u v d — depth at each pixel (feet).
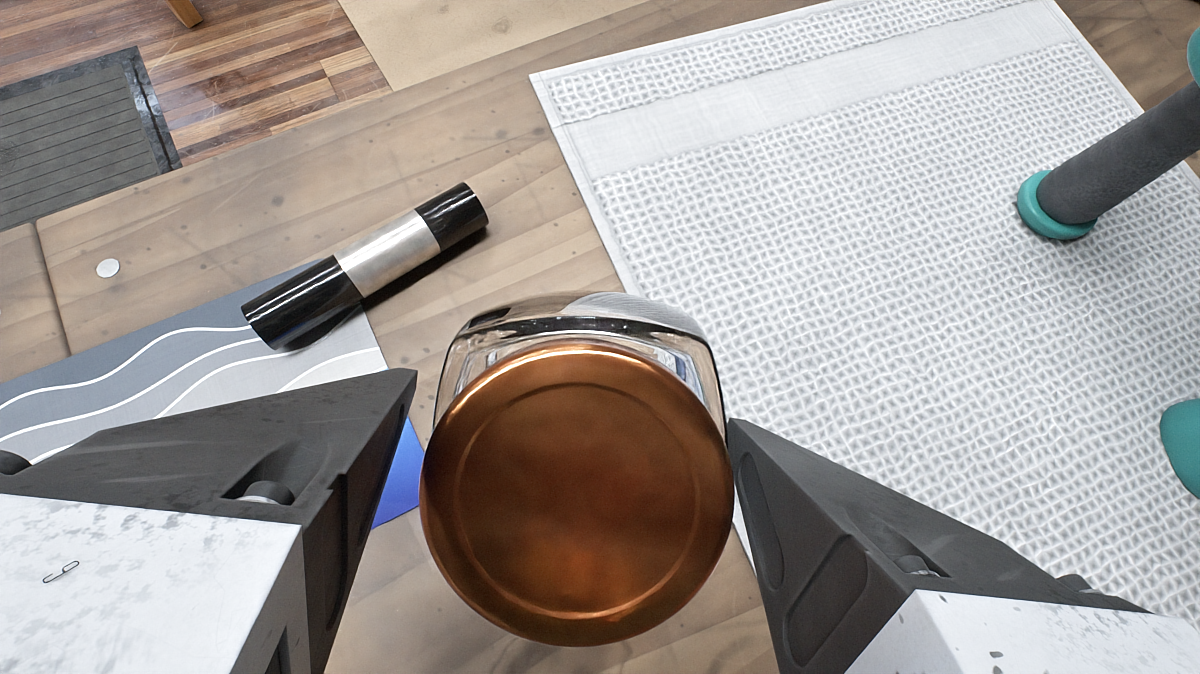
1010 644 0.220
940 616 0.223
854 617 0.265
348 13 4.988
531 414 0.346
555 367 0.341
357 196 1.105
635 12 1.317
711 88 1.246
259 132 4.535
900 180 1.200
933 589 0.244
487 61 1.238
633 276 1.080
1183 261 1.183
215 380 0.963
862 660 0.255
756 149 1.200
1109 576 0.956
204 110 4.567
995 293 1.125
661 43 1.279
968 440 1.019
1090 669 0.218
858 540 0.276
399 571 0.891
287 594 0.191
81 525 0.176
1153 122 0.935
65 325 0.982
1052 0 1.418
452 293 1.052
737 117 1.225
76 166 4.305
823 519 0.302
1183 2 1.464
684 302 1.070
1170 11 1.449
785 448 0.394
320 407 0.305
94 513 0.180
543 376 0.342
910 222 1.166
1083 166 1.049
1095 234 1.190
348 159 1.131
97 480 0.203
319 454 0.261
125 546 0.174
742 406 1.010
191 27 4.831
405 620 0.869
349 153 1.136
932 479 0.991
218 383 0.962
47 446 0.909
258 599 0.170
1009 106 1.291
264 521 0.191
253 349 0.985
